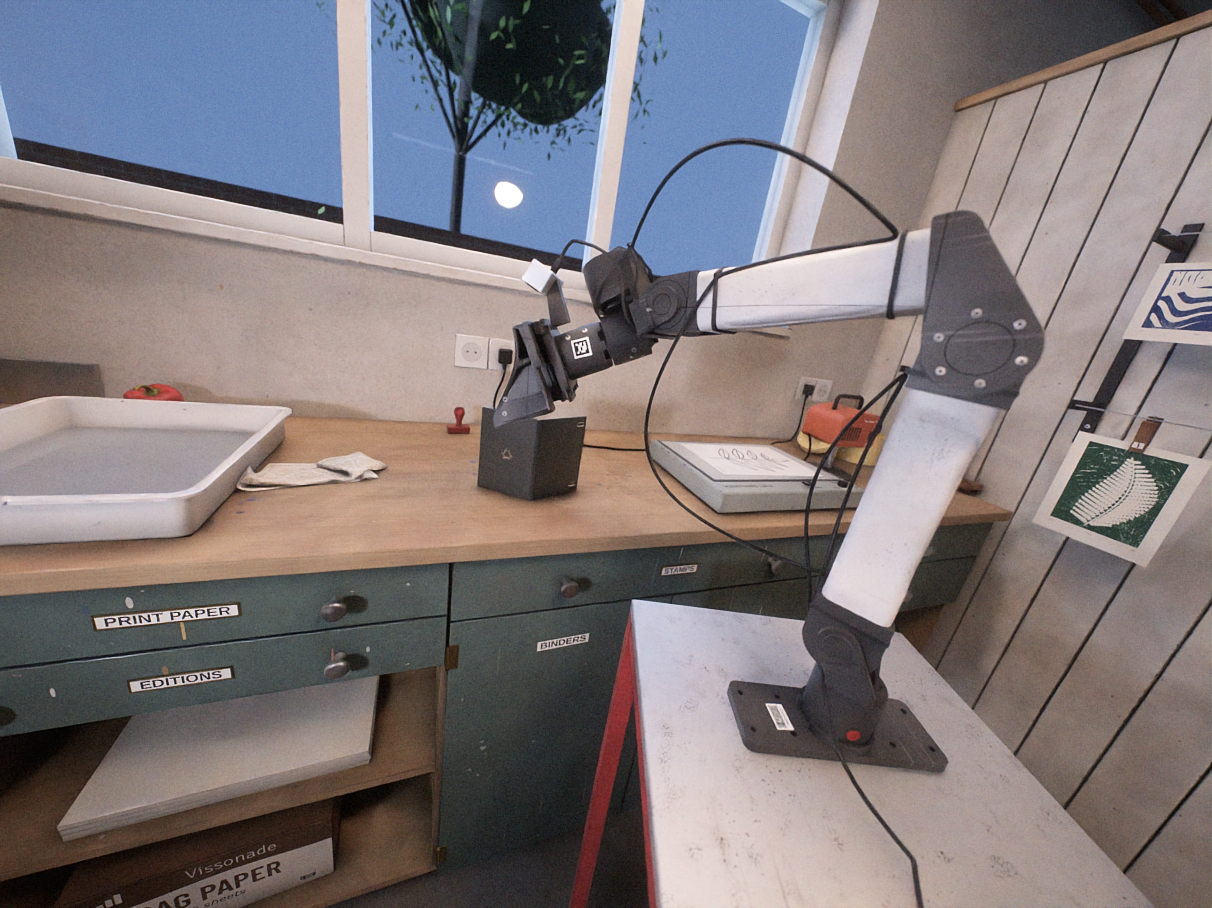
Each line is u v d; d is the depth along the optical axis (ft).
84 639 1.627
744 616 1.855
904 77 4.210
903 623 4.643
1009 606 3.997
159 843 2.374
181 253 2.772
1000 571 4.068
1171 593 3.126
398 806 3.153
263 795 2.331
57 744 2.408
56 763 2.323
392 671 2.165
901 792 1.210
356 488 2.347
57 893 2.483
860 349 5.256
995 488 4.124
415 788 3.282
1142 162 3.321
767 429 5.152
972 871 1.047
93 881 2.197
